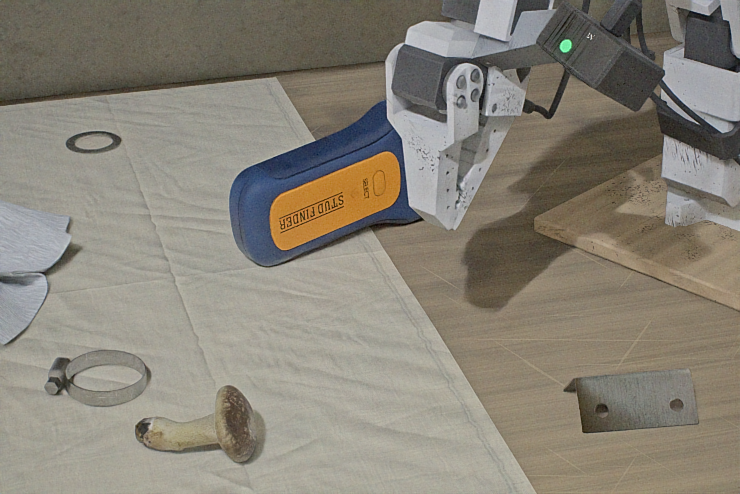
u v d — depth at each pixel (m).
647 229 1.050
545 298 0.996
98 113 1.244
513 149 1.185
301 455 0.852
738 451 0.855
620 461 0.848
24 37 1.258
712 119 0.997
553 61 0.810
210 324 0.969
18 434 0.871
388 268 1.028
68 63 1.276
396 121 0.832
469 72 0.801
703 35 0.985
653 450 0.856
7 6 1.245
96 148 1.188
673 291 1.002
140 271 1.026
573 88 1.284
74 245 1.058
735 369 0.924
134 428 0.875
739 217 1.044
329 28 1.319
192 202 1.111
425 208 0.841
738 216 1.044
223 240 1.062
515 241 1.061
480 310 0.984
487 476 0.835
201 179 1.142
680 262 1.011
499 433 0.869
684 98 1.003
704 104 0.995
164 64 1.296
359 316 0.976
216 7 1.288
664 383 0.881
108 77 1.289
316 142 1.035
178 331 0.963
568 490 0.826
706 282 0.990
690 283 0.996
